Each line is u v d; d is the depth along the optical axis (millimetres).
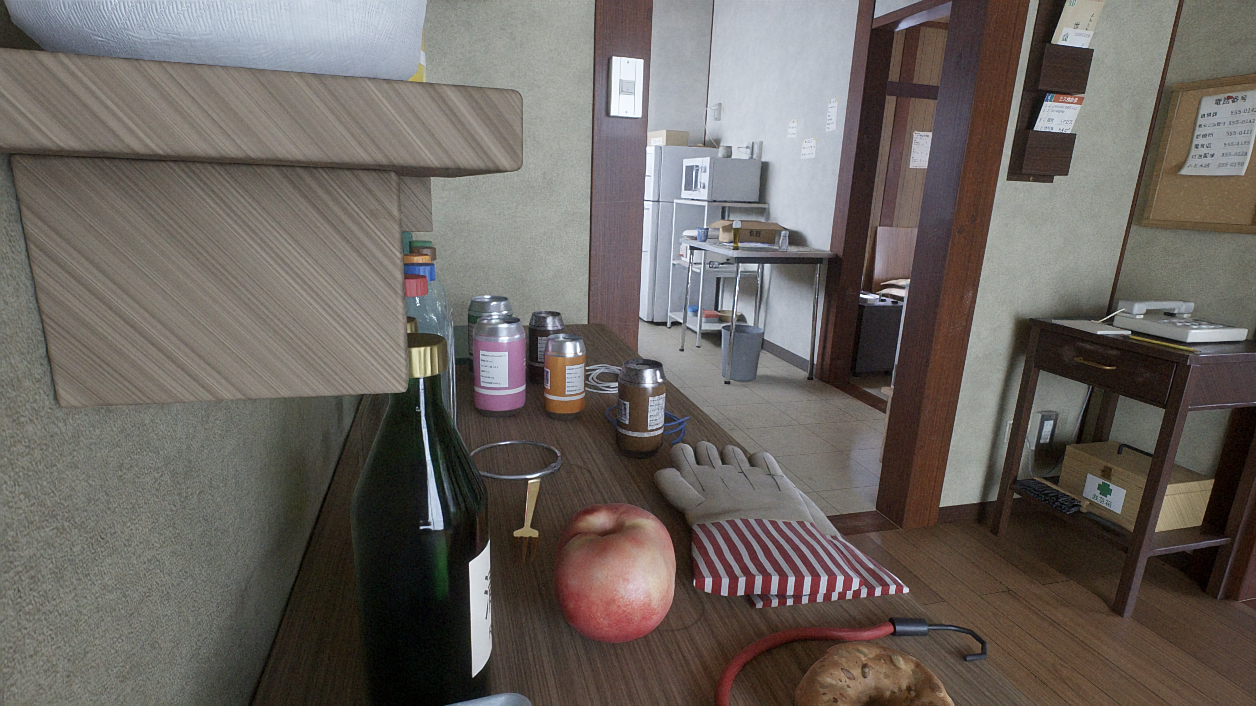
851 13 3186
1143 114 1842
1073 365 1706
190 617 290
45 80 107
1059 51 1653
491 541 538
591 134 1432
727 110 4591
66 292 186
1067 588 1719
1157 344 1528
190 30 134
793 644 430
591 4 1363
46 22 135
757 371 3674
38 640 184
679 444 691
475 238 1420
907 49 5266
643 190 1489
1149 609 1643
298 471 505
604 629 395
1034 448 2025
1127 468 1729
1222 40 1686
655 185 4477
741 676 400
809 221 3613
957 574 1762
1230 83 1656
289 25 140
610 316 1545
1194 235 1764
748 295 4370
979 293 1844
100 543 218
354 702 368
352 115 121
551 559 516
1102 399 1975
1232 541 1658
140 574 245
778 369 3734
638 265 1532
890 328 3581
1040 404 2022
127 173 183
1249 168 1629
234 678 345
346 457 686
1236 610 1654
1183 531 1681
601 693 382
